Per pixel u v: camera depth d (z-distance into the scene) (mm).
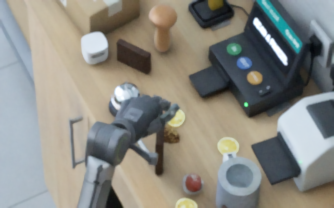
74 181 2898
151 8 2674
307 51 2371
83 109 2539
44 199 3402
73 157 2654
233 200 2180
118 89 2396
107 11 2552
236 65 2480
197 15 2639
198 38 2604
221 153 2350
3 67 3800
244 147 2368
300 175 2258
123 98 2379
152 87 2486
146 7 2676
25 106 3674
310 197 2277
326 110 2275
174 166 2325
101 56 2519
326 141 2214
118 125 2066
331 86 2443
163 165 2326
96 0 2555
